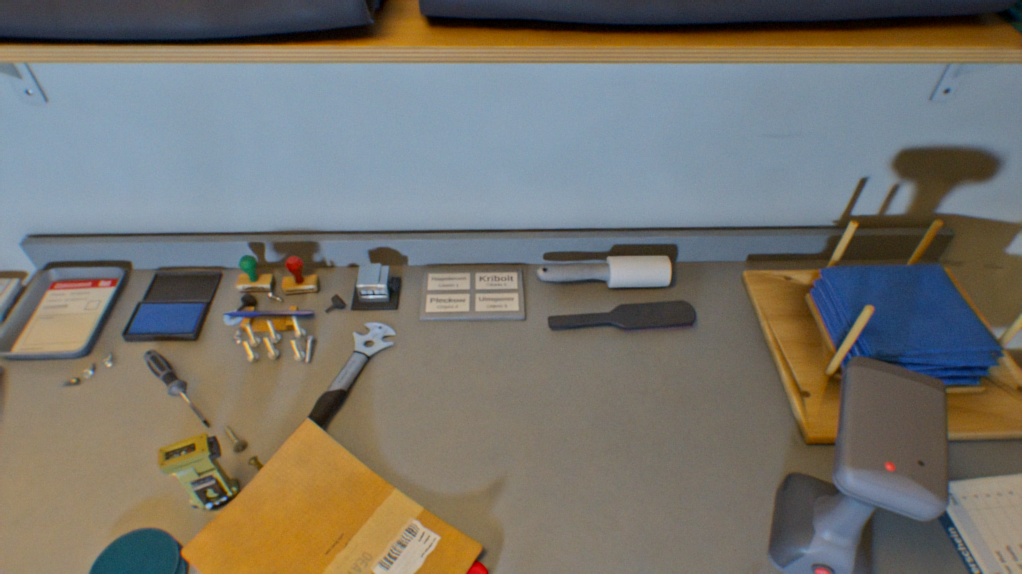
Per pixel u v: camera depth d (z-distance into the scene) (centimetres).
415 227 109.2
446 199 105.1
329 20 58.6
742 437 89.9
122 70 87.0
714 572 77.1
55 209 103.4
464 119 94.5
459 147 98.0
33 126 92.6
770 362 99.0
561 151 99.3
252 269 103.1
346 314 103.9
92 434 88.1
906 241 112.4
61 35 58.2
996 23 67.5
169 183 100.7
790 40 63.8
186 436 88.2
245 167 99.1
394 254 109.7
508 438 89.0
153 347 98.5
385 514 80.8
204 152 96.8
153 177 99.7
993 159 103.7
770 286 106.6
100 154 96.4
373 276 102.5
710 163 102.0
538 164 100.9
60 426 88.8
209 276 108.6
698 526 81.0
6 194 100.9
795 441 89.6
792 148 100.6
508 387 94.8
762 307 103.3
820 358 96.5
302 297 106.2
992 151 102.6
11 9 56.5
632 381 96.0
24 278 114.2
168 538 77.6
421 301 105.1
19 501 81.4
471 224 109.2
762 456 87.9
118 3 56.8
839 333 95.1
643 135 97.8
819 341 98.7
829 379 93.8
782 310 103.0
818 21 66.9
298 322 98.3
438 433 89.3
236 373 95.5
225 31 58.6
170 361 96.8
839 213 110.8
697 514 82.1
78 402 91.5
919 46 63.5
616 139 98.1
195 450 73.8
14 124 92.2
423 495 83.0
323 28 59.9
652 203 107.5
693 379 96.5
